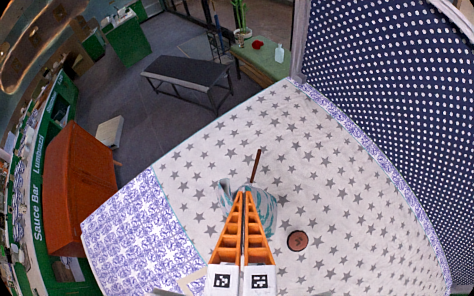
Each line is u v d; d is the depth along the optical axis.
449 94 0.172
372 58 0.364
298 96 0.680
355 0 0.272
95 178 1.011
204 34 2.573
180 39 2.626
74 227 0.575
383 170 0.493
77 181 0.790
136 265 0.438
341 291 0.337
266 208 0.231
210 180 0.561
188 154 0.613
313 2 0.393
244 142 0.610
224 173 0.567
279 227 0.470
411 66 0.256
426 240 0.314
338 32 0.408
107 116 1.962
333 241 0.424
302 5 0.405
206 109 1.743
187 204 0.531
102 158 1.236
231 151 0.600
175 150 0.627
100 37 3.003
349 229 0.430
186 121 1.704
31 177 0.740
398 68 0.300
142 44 2.320
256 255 0.099
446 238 0.237
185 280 0.415
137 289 0.392
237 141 0.615
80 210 0.701
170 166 0.600
